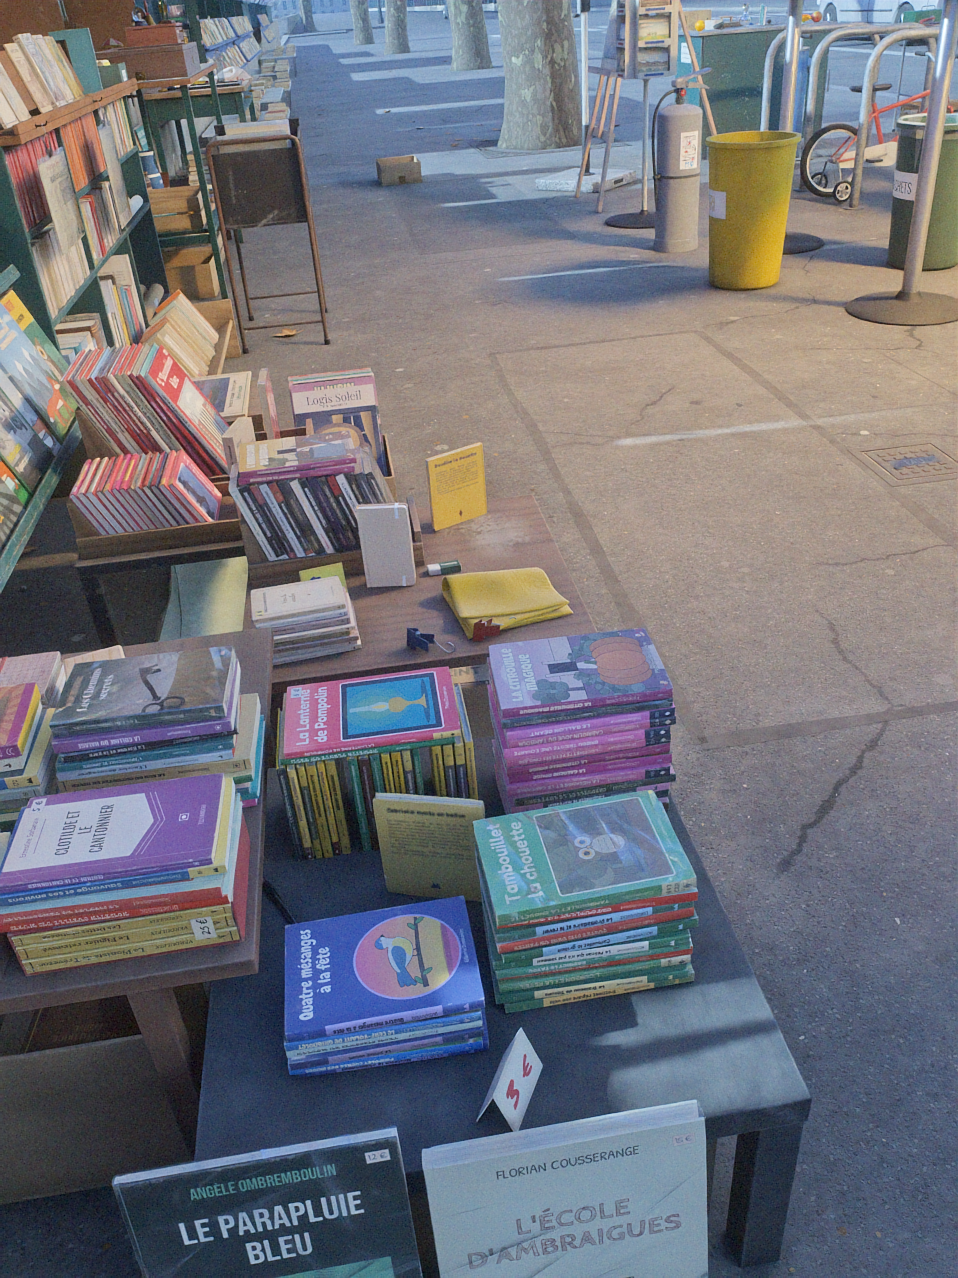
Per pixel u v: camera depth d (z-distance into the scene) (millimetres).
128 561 1914
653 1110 841
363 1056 896
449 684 1157
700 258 4679
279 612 1456
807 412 2961
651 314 3944
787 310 3867
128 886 853
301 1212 818
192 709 987
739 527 2374
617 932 926
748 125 7110
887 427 2826
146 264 4298
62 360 2480
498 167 7578
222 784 929
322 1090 903
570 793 1123
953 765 1624
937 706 1754
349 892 1103
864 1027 1234
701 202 5851
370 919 973
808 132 5788
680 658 1933
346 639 1479
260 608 1469
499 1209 831
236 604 2202
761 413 2979
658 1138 828
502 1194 826
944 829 1506
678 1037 924
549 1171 824
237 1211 808
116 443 2063
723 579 2175
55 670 1244
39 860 857
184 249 5036
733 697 1817
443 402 3245
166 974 876
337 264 5093
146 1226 802
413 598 1615
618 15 5046
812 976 1302
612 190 6392
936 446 2688
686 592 2139
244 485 1603
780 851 1491
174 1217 801
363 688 1162
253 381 2590
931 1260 1006
